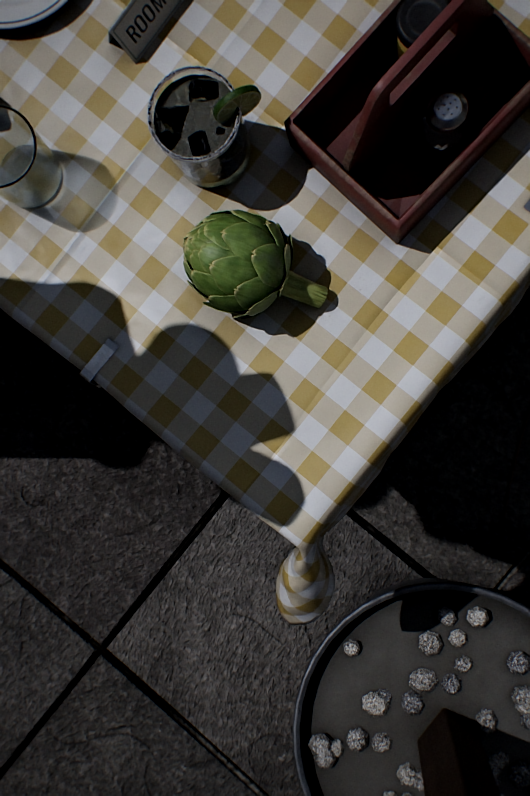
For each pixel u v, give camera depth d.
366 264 0.924
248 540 1.665
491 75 0.914
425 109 0.919
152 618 1.675
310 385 0.923
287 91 0.943
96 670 1.681
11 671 1.697
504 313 0.994
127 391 0.940
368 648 1.316
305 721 1.333
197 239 0.855
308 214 0.933
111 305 0.950
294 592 0.994
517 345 1.634
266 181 0.940
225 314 0.936
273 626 1.651
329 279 0.927
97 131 0.962
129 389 0.941
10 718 1.692
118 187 0.957
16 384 1.729
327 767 1.303
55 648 1.691
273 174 0.940
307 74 0.942
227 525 1.671
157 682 1.667
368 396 0.915
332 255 0.928
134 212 0.953
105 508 1.697
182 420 0.933
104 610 1.685
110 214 0.956
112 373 0.944
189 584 1.672
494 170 0.915
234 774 1.645
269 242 0.853
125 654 1.676
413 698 1.291
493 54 0.915
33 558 1.706
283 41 0.947
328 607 1.642
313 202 0.933
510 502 1.619
